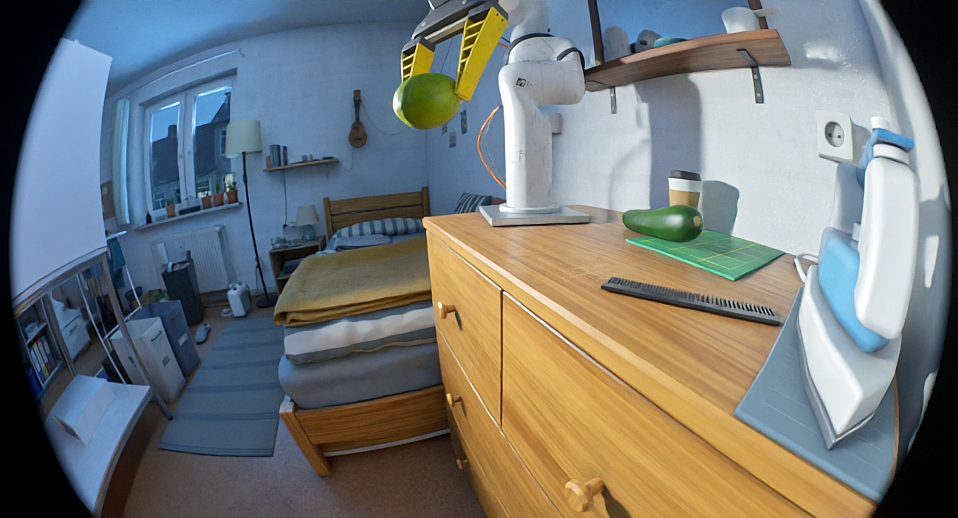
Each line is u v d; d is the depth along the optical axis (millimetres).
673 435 116
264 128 1932
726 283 219
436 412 822
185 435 636
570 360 207
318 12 1617
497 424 390
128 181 1294
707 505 82
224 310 1805
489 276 320
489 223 537
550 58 516
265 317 1818
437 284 608
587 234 431
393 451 881
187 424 699
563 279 260
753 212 359
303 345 651
